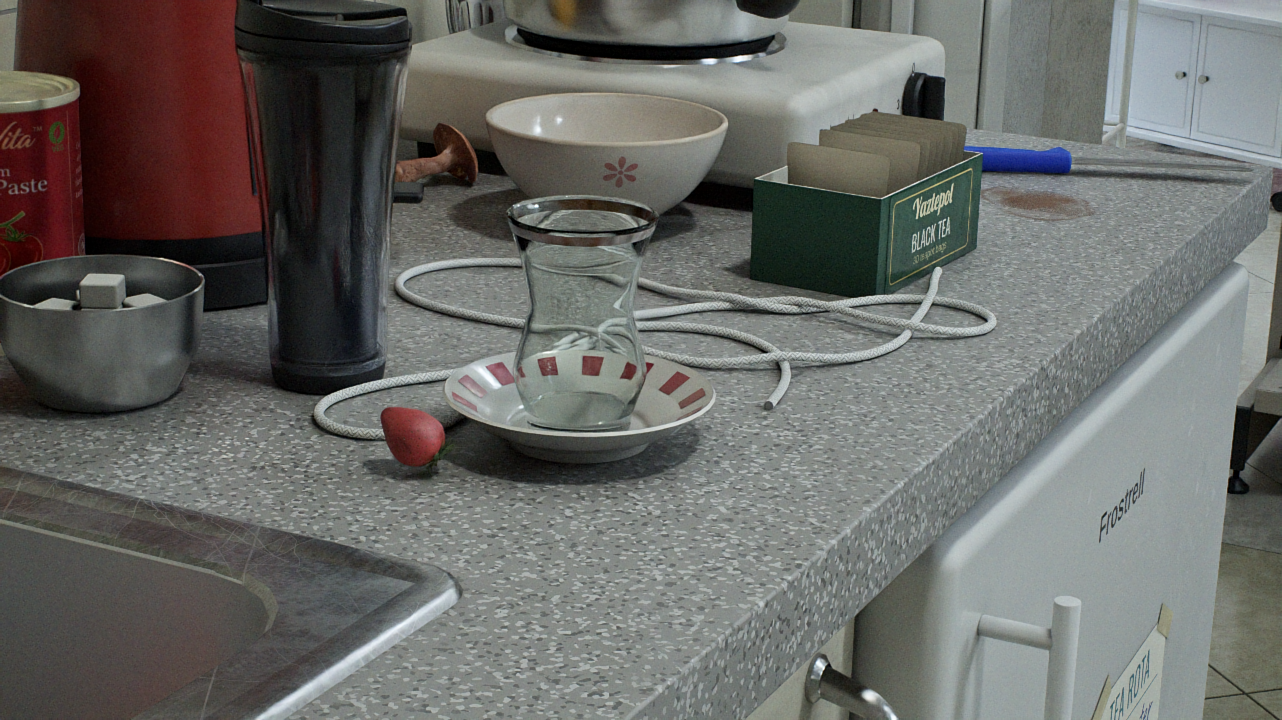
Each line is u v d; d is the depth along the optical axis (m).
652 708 0.746
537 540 0.865
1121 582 1.290
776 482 0.928
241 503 0.892
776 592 0.827
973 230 1.263
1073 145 1.521
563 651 0.775
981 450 1.018
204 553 0.839
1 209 1.033
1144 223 1.333
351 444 0.956
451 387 0.964
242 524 0.861
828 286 1.180
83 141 1.112
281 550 0.843
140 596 0.846
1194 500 1.426
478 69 1.385
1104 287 1.206
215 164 1.120
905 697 1.035
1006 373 1.067
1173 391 1.329
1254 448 3.524
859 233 1.164
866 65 1.400
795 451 0.962
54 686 0.873
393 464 0.936
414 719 0.725
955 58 2.843
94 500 0.881
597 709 0.735
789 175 1.201
